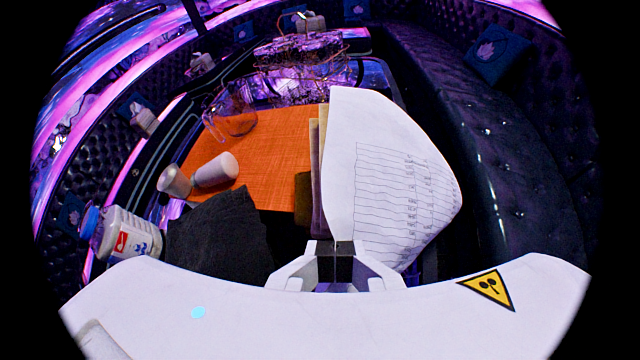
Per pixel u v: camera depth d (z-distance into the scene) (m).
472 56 0.690
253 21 2.092
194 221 0.233
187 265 0.192
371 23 1.690
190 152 0.416
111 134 1.126
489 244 0.335
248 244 0.213
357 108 0.174
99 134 0.964
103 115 0.973
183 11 1.618
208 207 0.261
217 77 1.026
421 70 0.814
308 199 0.226
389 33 1.349
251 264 0.199
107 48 0.734
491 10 0.441
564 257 0.165
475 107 0.560
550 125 0.340
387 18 1.837
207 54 1.144
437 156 0.160
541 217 0.266
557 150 0.314
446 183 0.148
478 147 0.447
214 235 0.212
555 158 0.331
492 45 0.506
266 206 0.277
